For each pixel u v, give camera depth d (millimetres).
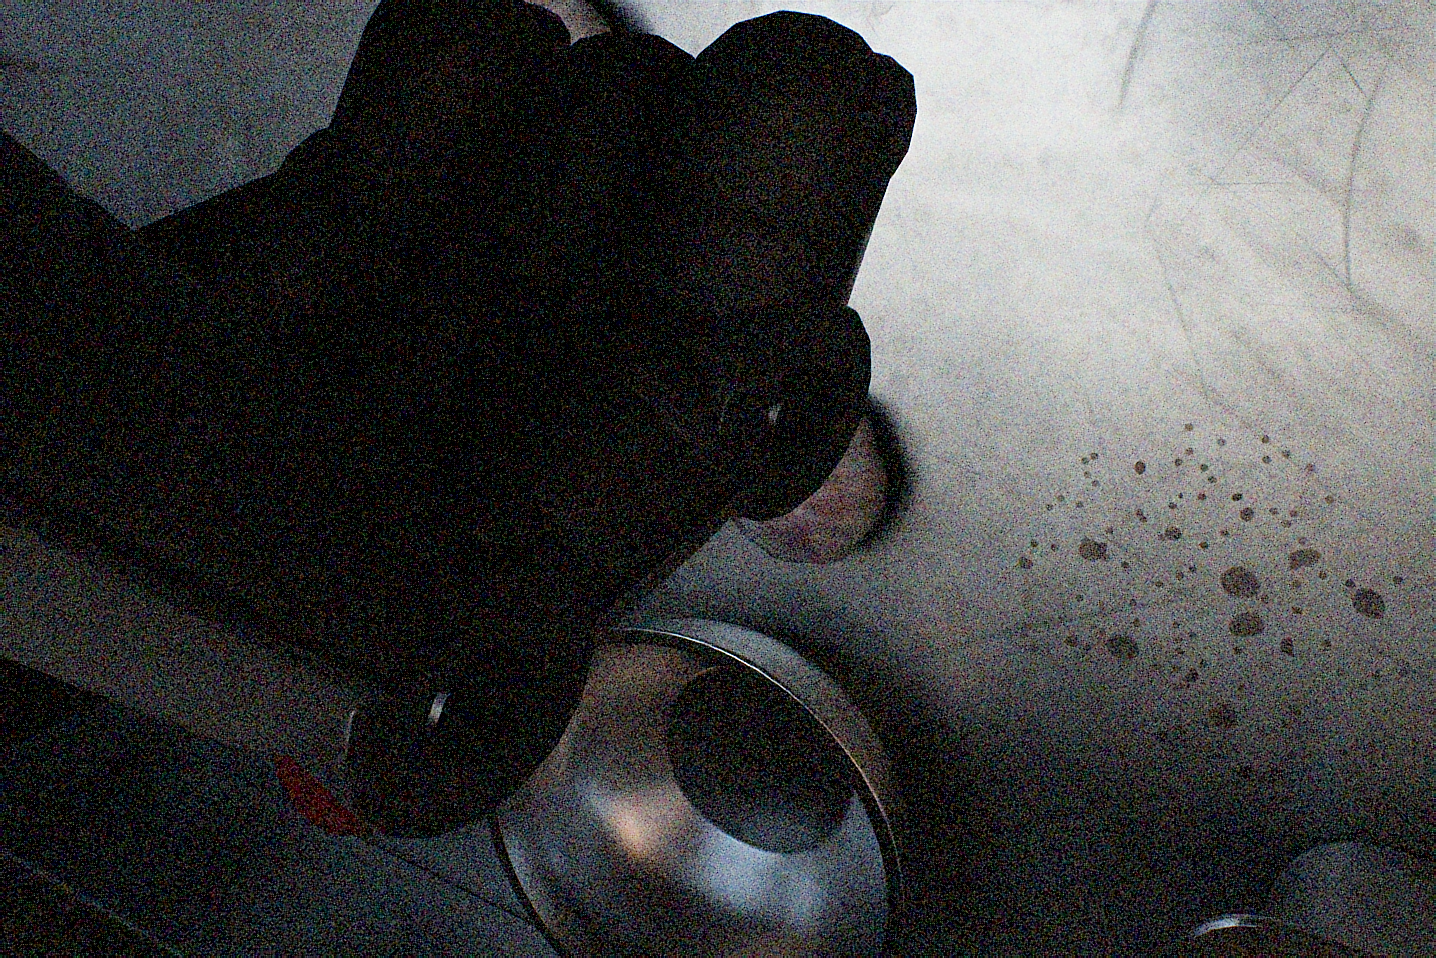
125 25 534
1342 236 345
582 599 72
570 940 475
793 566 456
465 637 66
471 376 90
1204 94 351
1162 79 355
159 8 523
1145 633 402
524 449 72
